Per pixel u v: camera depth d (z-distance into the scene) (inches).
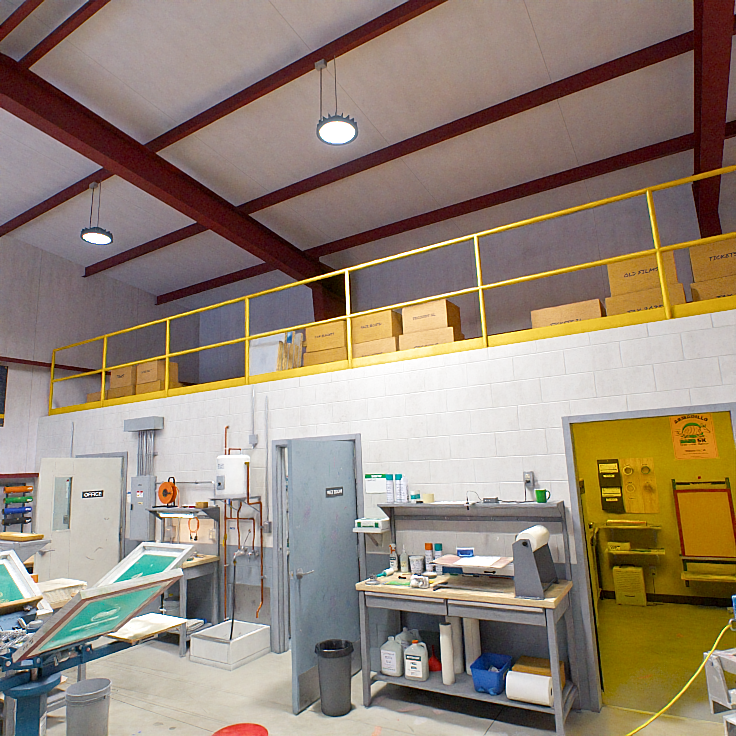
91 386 350.48
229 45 185.03
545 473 158.87
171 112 217.03
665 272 163.78
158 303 400.62
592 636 146.13
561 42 182.50
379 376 194.29
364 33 175.34
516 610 134.37
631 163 234.18
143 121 222.10
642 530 251.81
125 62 192.00
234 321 419.00
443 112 216.42
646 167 249.26
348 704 149.87
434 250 332.77
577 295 282.96
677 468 247.71
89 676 183.57
